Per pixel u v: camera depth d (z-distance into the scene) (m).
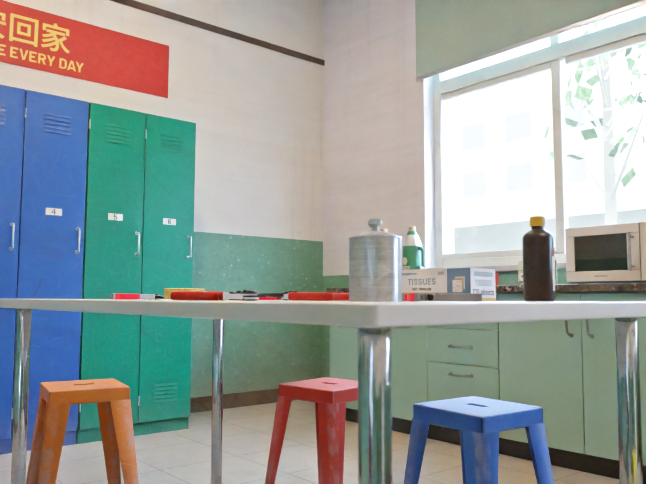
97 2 3.955
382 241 0.985
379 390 0.737
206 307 0.929
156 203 3.619
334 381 2.427
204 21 4.448
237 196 4.535
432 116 4.349
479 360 3.155
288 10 4.944
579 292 2.955
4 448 3.049
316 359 4.905
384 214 4.521
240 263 4.514
